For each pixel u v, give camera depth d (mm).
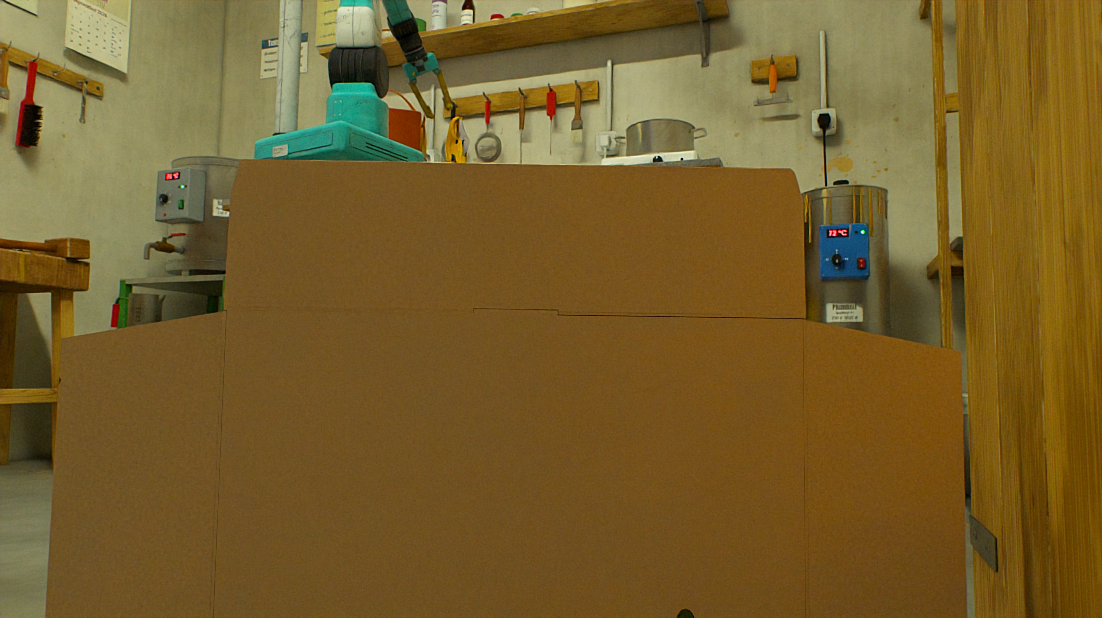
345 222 448
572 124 2581
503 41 2697
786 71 2388
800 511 436
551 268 446
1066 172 339
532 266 446
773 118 2411
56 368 2181
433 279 444
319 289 443
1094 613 313
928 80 2259
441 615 431
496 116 2764
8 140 2386
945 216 1959
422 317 442
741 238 449
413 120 2391
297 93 1776
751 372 442
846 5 2360
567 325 443
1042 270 378
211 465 435
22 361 2417
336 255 445
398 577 432
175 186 2577
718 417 440
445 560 433
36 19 2478
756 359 442
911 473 441
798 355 443
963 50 572
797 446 439
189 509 433
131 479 434
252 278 443
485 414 439
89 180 2649
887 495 439
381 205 449
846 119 2332
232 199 449
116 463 435
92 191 2659
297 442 436
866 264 1890
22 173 2426
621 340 442
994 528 495
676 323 443
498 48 2756
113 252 2734
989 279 497
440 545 433
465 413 438
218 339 440
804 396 441
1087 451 318
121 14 2736
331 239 447
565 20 2529
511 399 439
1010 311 444
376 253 446
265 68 3164
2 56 2327
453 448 437
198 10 3129
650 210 450
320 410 438
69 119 2582
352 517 434
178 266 2617
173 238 2644
